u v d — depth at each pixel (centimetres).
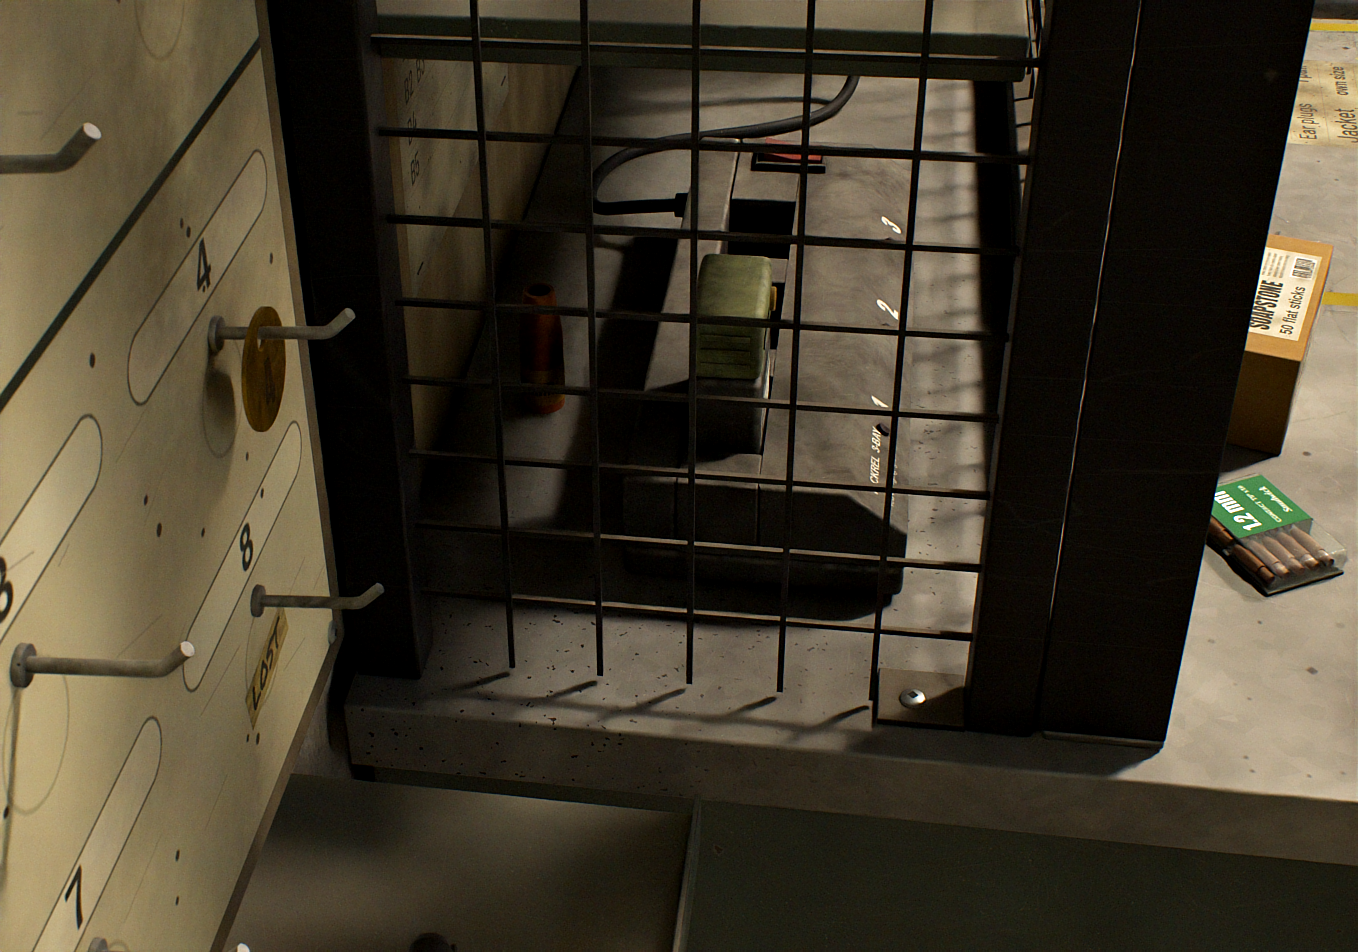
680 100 144.4
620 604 89.2
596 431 83.3
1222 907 91.0
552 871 79.8
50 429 50.7
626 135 139.9
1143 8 67.4
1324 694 88.9
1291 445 105.2
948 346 114.8
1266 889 89.8
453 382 83.5
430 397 105.4
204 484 63.1
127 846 58.4
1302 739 86.6
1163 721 85.2
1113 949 93.8
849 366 101.4
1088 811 86.3
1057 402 76.9
